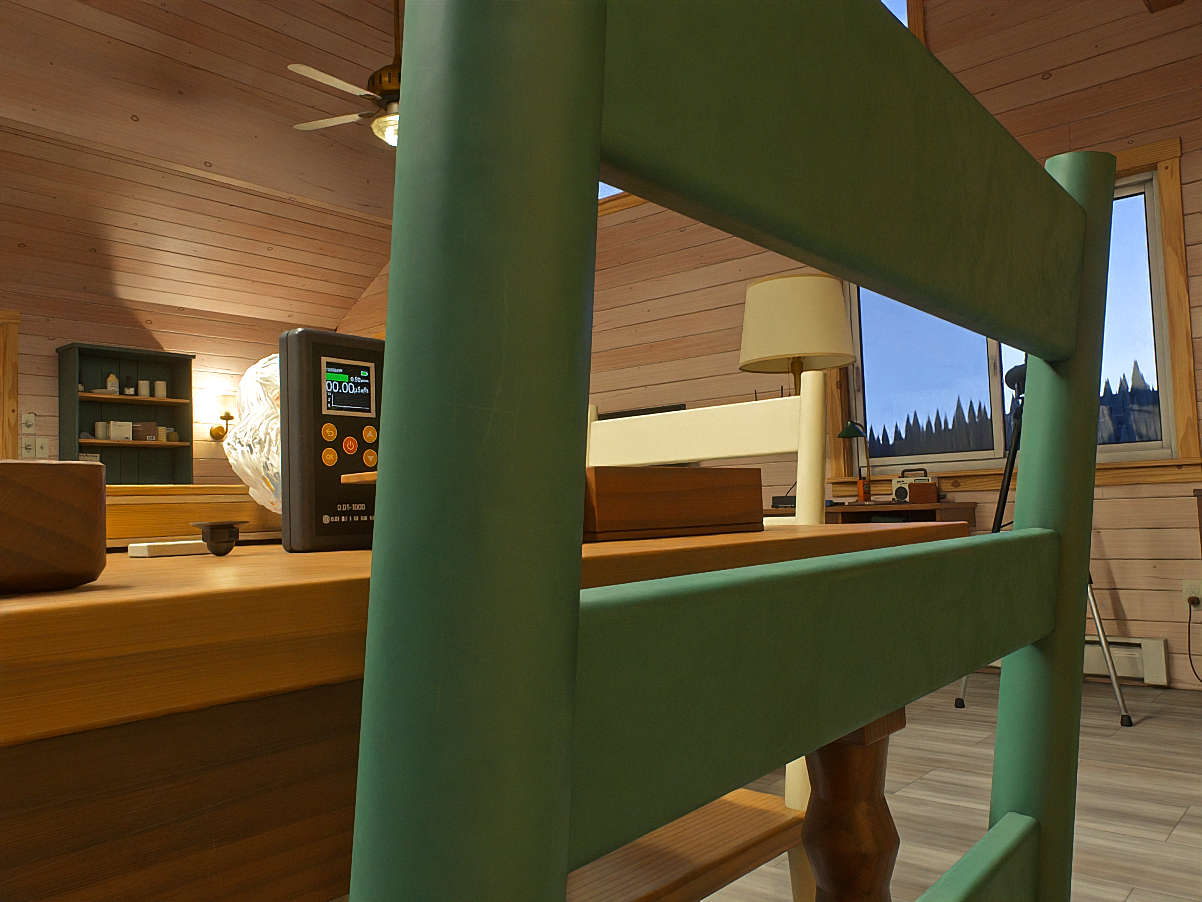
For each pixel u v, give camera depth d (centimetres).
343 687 33.9
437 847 12.7
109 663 22.4
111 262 580.9
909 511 434.7
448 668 12.7
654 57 15.7
